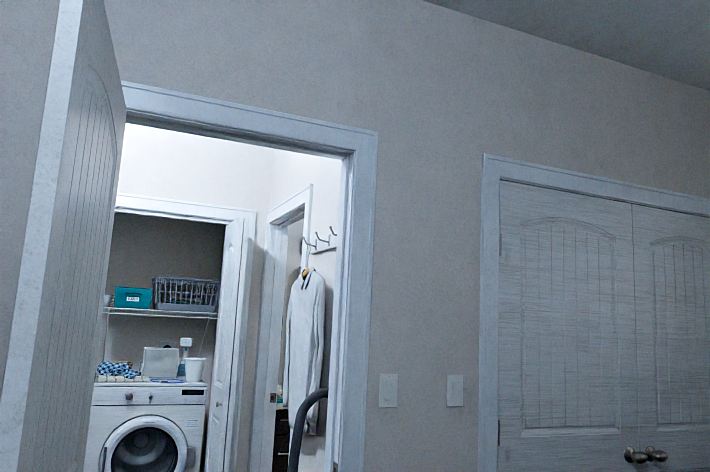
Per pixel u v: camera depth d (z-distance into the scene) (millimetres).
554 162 2378
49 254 852
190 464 3449
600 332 2368
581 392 2283
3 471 784
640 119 2633
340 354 1901
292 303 2726
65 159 896
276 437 3639
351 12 2068
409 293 2012
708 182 2775
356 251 1935
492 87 2294
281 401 3736
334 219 2500
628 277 2468
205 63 1819
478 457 2034
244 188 3631
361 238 1949
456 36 2253
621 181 2501
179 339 4284
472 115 2233
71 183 994
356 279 1921
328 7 2031
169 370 3769
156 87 1728
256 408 3419
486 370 2085
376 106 2059
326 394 2102
